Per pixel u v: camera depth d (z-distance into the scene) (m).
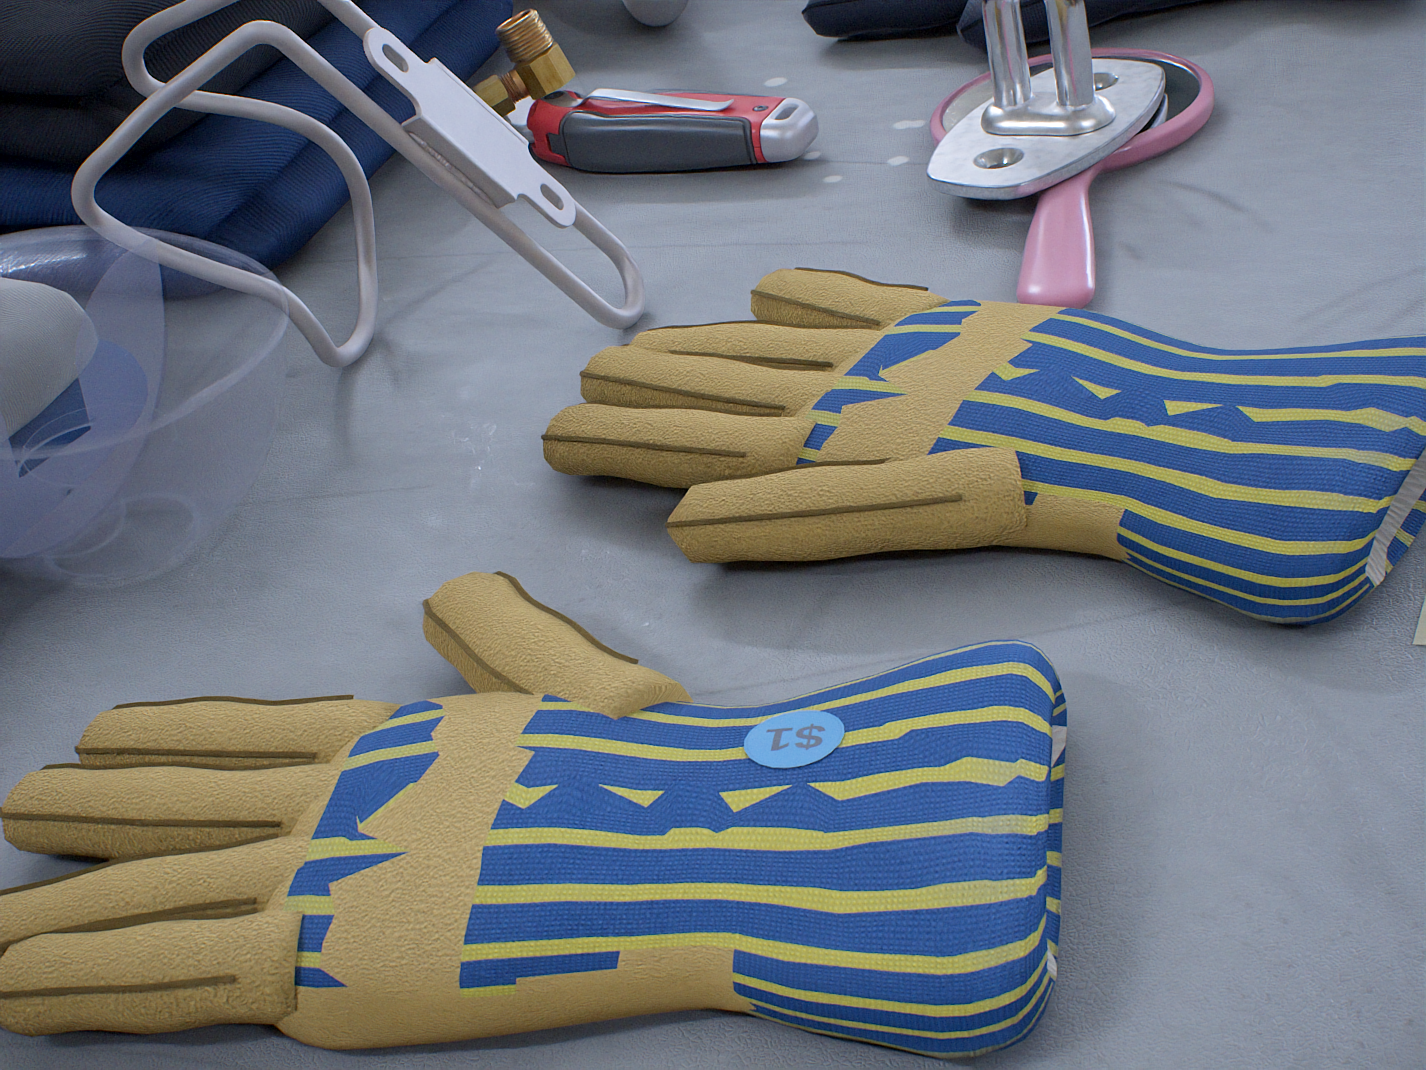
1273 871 0.455
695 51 0.908
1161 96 0.755
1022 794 0.453
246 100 0.711
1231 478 0.539
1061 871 0.466
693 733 0.495
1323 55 0.788
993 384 0.586
